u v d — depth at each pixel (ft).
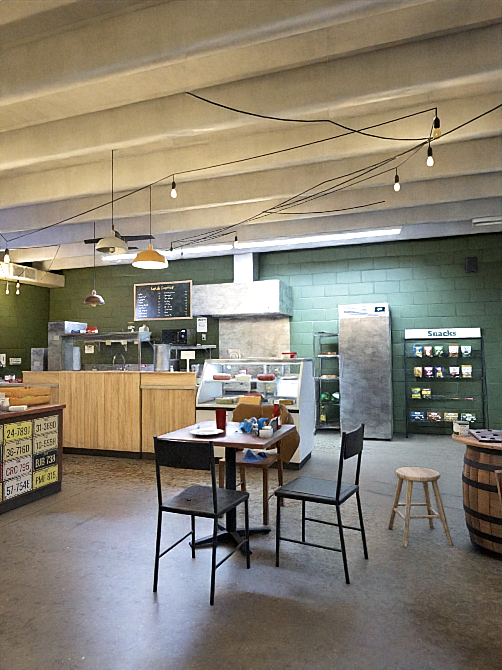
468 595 7.902
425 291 23.590
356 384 22.022
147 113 11.750
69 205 19.176
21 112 12.302
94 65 9.068
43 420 13.663
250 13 7.988
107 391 19.009
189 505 8.310
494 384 22.372
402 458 18.058
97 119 12.243
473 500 9.549
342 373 22.064
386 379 21.580
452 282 23.177
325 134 12.965
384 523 11.252
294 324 25.776
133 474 16.096
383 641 6.673
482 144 14.085
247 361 17.951
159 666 6.192
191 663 6.245
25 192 16.522
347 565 8.381
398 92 9.831
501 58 9.128
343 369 22.253
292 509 12.328
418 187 17.239
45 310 31.169
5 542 10.357
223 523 11.006
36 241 23.195
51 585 8.401
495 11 8.823
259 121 10.984
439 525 11.085
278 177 16.217
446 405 23.037
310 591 8.091
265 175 16.366
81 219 19.020
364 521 11.399
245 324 26.731
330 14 7.578
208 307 24.454
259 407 12.902
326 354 23.564
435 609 7.485
